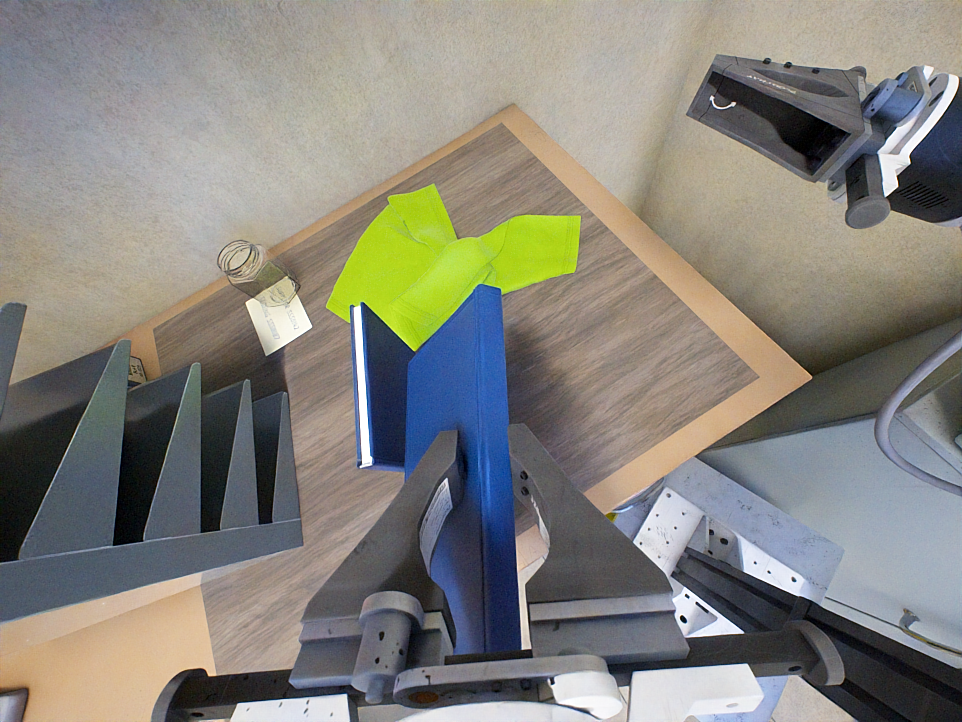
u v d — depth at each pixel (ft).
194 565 1.048
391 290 1.879
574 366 1.568
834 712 2.776
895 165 0.534
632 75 2.575
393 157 2.125
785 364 1.424
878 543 1.898
